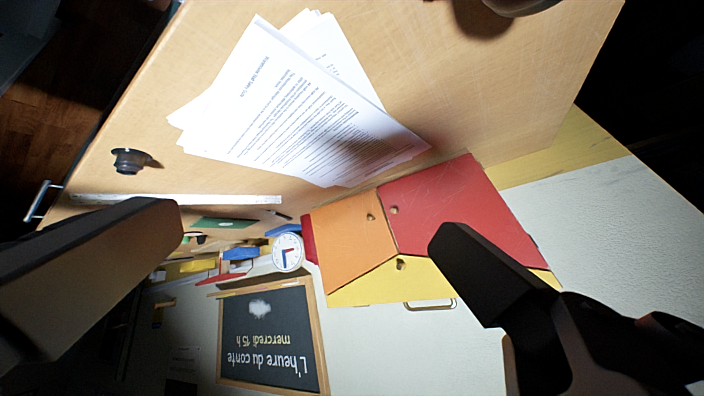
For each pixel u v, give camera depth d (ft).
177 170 1.095
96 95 2.643
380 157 1.220
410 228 1.406
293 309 2.516
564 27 0.700
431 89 0.861
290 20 0.548
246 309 2.961
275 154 1.011
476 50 0.725
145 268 0.165
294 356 2.323
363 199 1.677
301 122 0.834
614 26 2.971
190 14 0.501
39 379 6.044
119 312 5.745
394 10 0.567
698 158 7.822
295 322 2.446
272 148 0.962
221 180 1.270
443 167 1.404
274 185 1.460
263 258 3.083
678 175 5.037
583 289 1.360
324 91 0.711
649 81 2.633
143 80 0.629
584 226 1.439
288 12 0.531
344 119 0.860
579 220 1.460
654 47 3.473
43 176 3.920
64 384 6.296
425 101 0.922
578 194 1.500
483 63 0.782
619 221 1.360
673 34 3.285
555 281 0.971
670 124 6.661
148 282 5.250
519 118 1.182
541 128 1.337
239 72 0.598
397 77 0.776
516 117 1.167
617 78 4.066
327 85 0.690
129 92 0.658
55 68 2.285
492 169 1.839
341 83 0.696
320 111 0.795
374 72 0.739
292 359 2.326
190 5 0.486
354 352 2.031
